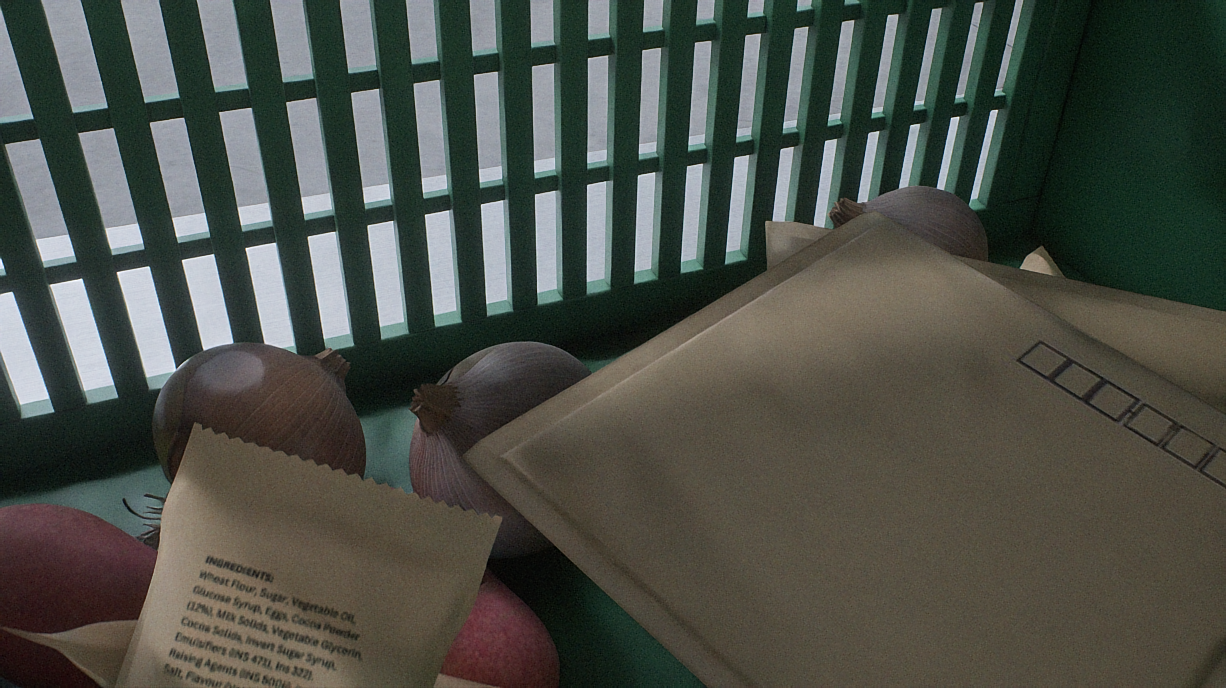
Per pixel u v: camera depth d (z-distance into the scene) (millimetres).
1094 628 297
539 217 649
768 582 300
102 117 389
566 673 373
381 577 262
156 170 402
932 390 361
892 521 319
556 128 465
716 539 310
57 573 338
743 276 545
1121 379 372
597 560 306
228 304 443
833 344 375
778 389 356
